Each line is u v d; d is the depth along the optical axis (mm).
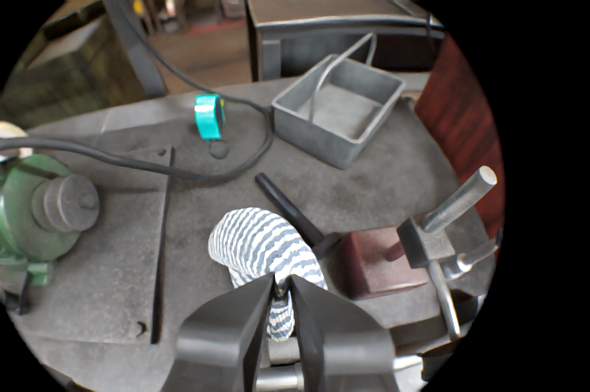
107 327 230
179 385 55
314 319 70
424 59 568
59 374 55
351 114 369
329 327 64
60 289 258
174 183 339
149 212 303
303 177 319
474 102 273
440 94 343
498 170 248
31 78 487
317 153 326
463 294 213
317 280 139
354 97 392
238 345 61
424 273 185
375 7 420
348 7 423
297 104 375
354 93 393
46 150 427
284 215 291
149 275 257
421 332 203
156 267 262
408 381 181
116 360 222
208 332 65
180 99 451
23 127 620
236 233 168
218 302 85
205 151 367
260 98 423
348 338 59
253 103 402
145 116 436
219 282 257
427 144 325
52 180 241
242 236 161
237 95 436
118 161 197
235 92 442
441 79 332
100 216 309
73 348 230
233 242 168
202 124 352
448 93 324
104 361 221
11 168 195
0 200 180
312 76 360
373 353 55
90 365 219
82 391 54
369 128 273
